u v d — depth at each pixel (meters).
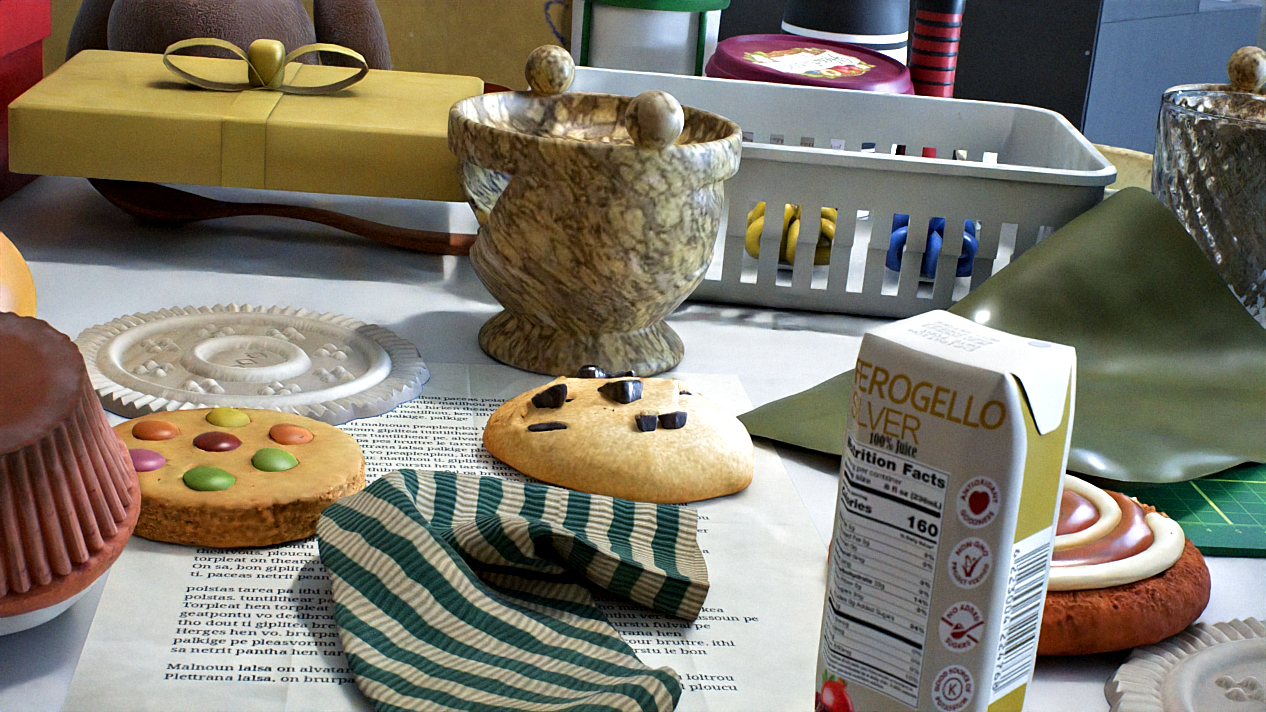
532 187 0.689
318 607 0.518
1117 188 1.149
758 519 0.603
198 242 0.863
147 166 0.813
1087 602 0.517
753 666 0.506
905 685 0.446
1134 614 0.518
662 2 1.028
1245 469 0.678
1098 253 0.781
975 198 0.807
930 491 0.431
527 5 2.595
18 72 0.910
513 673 0.483
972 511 0.428
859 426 0.441
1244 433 0.703
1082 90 1.892
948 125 0.954
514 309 0.728
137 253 0.837
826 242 0.893
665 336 0.745
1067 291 0.778
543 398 0.626
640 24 1.036
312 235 0.891
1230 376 0.772
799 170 0.805
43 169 0.811
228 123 0.809
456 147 0.712
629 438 0.610
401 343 0.731
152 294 0.781
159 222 0.883
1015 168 0.799
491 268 0.715
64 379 0.466
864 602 0.449
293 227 0.902
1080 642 0.515
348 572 0.507
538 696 0.471
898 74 1.030
